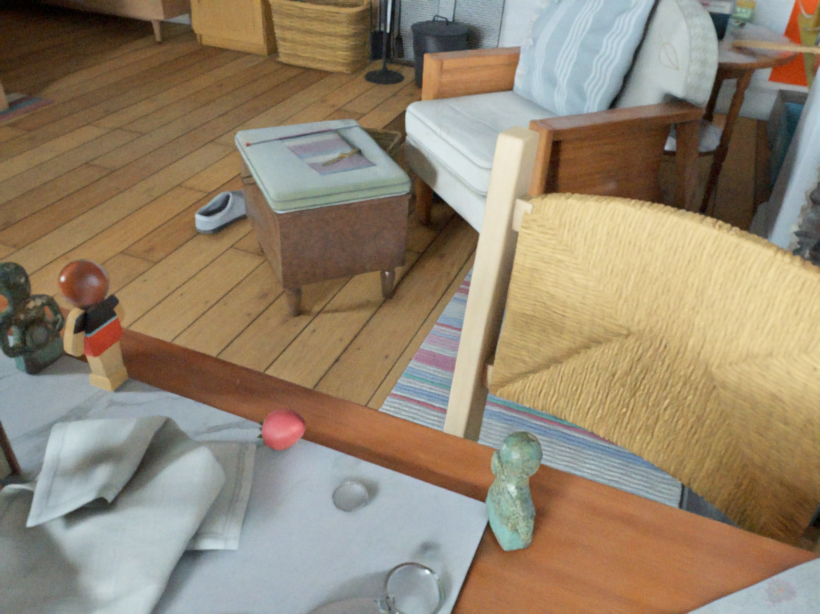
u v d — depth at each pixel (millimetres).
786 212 1766
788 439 562
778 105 2857
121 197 2246
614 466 1393
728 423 601
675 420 632
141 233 2068
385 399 1532
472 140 1677
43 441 406
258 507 374
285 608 328
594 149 1649
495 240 663
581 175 1677
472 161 1623
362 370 1607
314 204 1573
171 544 332
